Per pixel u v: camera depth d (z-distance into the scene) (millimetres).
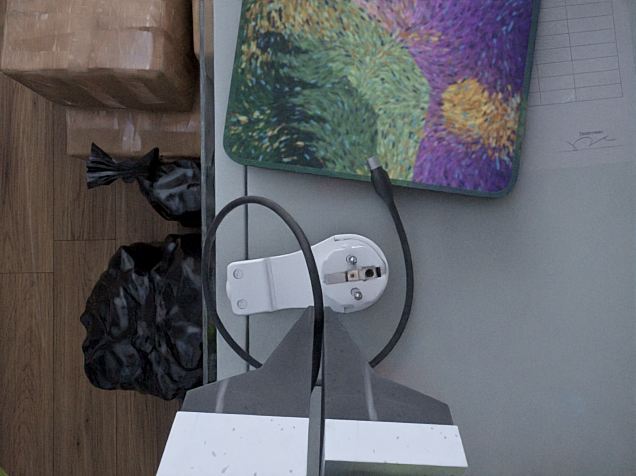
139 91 917
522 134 222
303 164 224
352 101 224
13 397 1220
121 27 838
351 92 224
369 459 105
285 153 224
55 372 1219
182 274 872
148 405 1213
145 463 1209
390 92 224
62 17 853
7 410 1219
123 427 1213
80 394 1217
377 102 224
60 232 1228
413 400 122
